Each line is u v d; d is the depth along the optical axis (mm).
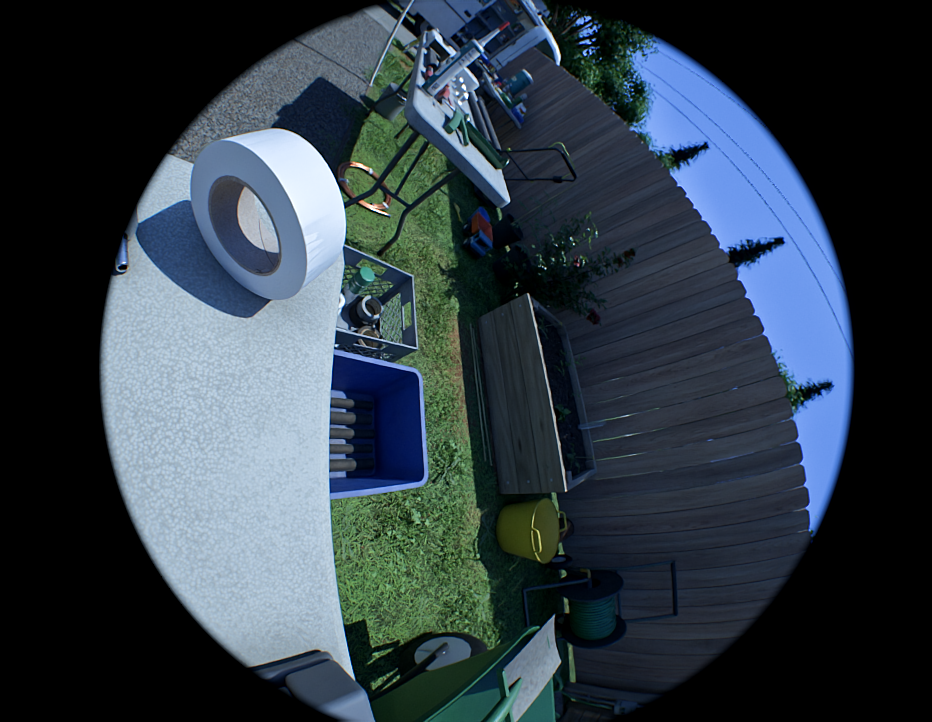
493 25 3756
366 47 1810
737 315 1360
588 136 2333
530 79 2748
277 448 161
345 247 800
